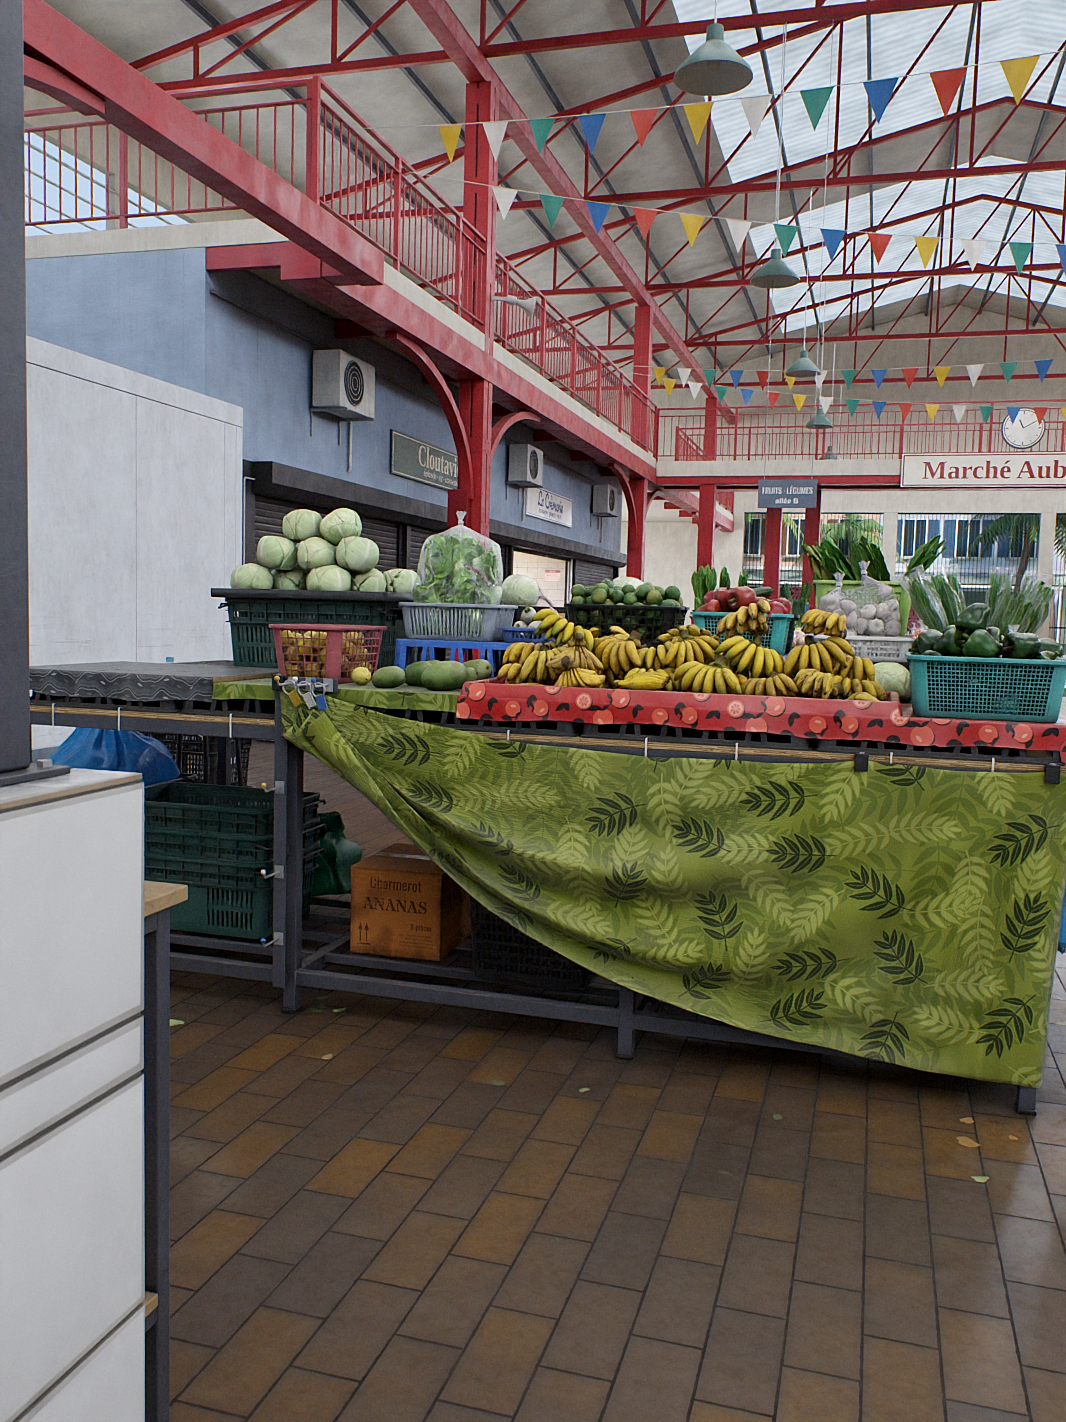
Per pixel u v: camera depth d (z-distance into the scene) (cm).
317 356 1113.7
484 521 1326.9
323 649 336.9
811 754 284.0
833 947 283.9
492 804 307.8
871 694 296.3
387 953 350.2
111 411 784.6
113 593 796.4
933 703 279.0
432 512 1394.7
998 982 276.6
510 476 1711.4
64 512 744.6
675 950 293.3
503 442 1701.9
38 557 723.7
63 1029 84.7
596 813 299.7
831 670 302.7
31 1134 82.1
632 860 296.0
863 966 285.3
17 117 83.8
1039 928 272.6
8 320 83.9
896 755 278.6
